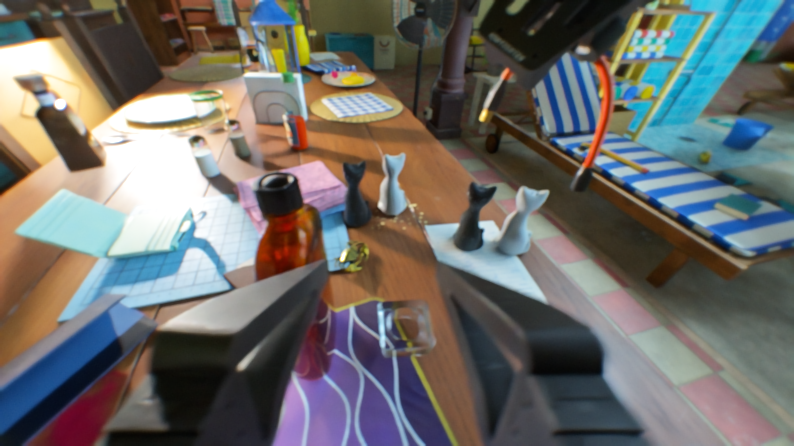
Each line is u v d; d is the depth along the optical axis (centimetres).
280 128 81.5
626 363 31.8
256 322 7.7
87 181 57.4
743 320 123.7
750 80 505.4
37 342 30.6
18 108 68.7
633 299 130.8
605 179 158.3
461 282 11.0
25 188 54.9
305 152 70.2
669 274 129.6
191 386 6.4
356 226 48.2
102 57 100.0
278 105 81.2
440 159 69.2
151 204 51.6
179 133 75.4
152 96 101.1
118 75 107.5
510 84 436.0
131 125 79.2
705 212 126.6
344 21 465.3
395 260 42.9
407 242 46.1
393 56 486.6
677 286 137.4
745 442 89.5
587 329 7.1
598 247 157.3
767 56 636.2
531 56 14.6
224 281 38.7
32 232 35.7
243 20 186.2
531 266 42.7
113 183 57.1
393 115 91.4
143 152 67.8
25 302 35.7
